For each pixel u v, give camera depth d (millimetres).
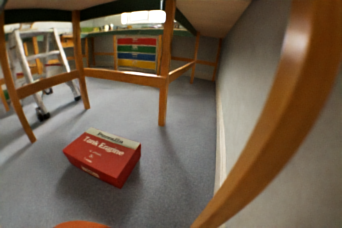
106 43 2757
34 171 422
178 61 2490
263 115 129
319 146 102
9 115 741
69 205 356
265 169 122
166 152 703
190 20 1057
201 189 514
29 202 291
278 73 107
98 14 647
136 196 459
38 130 681
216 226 230
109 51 2835
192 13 819
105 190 456
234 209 176
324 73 64
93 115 953
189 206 442
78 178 473
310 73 70
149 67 2220
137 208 415
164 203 447
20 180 348
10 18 277
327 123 95
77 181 459
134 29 1940
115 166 470
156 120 988
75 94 1105
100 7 621
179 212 418
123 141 605
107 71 821
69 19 644
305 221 78
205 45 2197
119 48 2214
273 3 249
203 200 467
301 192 106
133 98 1320
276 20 244
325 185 74
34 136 578
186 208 434
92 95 1305
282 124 96
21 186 328
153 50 2056
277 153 109
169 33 622
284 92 94
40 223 246
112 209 392
